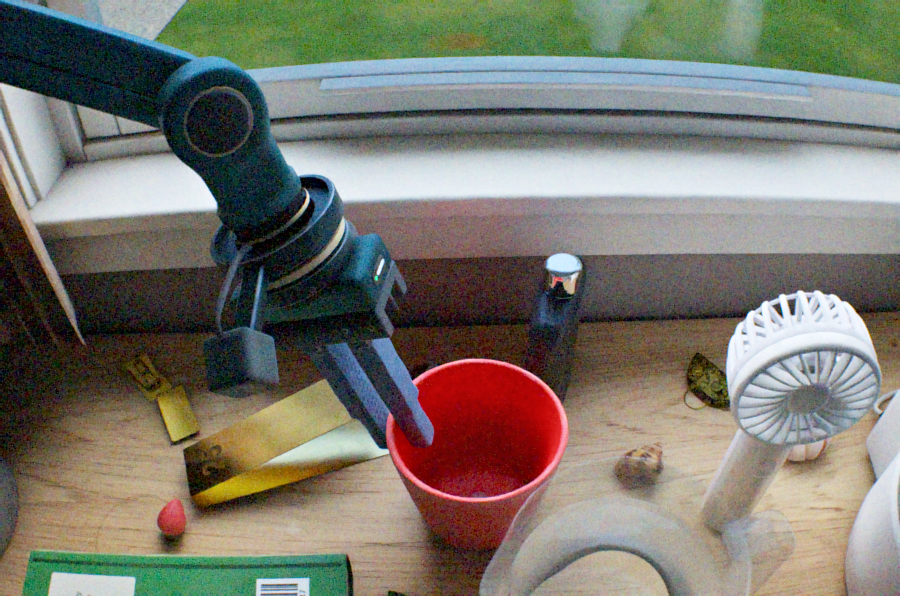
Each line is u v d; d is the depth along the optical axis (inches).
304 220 14.74
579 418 21.10
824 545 17.38
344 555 16.67
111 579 15.88
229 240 13.49
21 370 22.74
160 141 21.40
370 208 19.43
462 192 19.38
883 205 19.26
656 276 23.12
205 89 10.70
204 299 23.55
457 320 24.48
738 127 21.35
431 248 21.54
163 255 21.46
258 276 12.07
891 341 22.77
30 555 16.18
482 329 23.81
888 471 15.76
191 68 10.97
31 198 19.72
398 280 14.49
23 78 10.35
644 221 20.85
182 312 23.99
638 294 23.71
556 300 18.39
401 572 17.68
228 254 13.07
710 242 21.45
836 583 16.48
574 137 21.41
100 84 11.16
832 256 22.48
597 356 22.83
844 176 20.13
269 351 11.46
